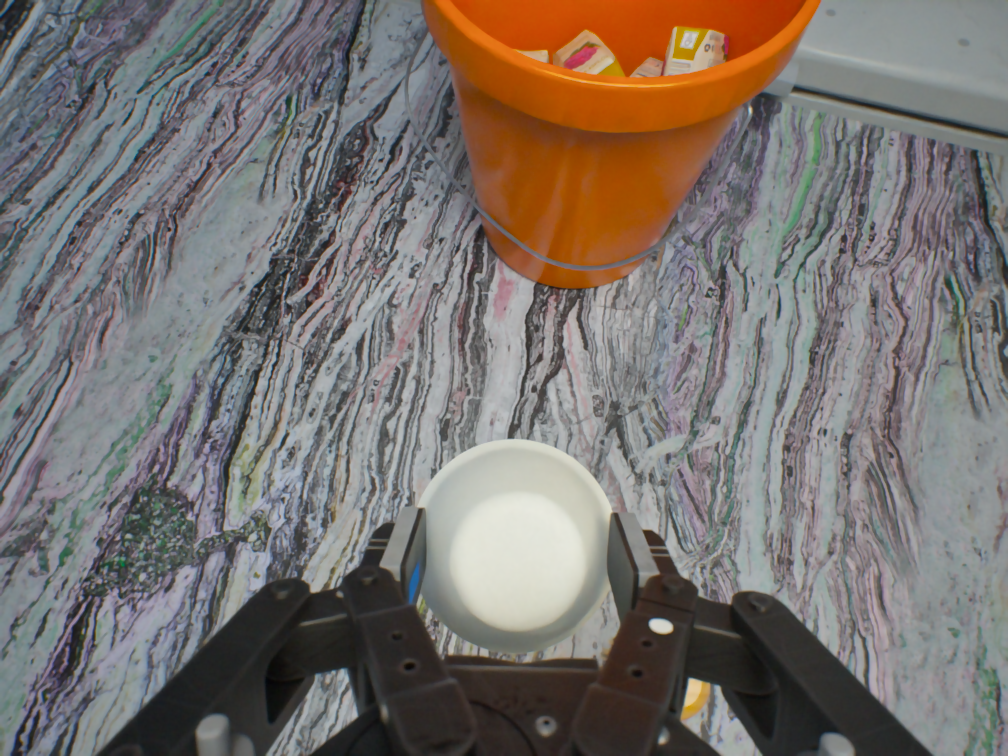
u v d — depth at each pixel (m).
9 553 0.519
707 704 0.482
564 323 0.608
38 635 0.496
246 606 0.139
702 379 0.586
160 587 0.510
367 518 0.533
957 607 0.511
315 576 0.514
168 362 0.587
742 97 0.385
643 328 0.606
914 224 0.657
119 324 0.602
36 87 0.715
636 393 0.580
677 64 0.495
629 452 0.558
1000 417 0.575
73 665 0.488
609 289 0.623
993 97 0.749
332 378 0.582
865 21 0.781
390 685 0.109
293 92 0.718
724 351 0.598
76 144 0.685
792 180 0.678
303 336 0.599
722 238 0.648
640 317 0.611
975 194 0.672
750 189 0.673
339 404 0.573
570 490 0.191
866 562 0.524
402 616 0.128
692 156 0.447
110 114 0.702
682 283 0.627
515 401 0.576
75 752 0.466
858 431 0.568
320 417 0.568
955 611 0.510
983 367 0.594
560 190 0.464
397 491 0.542
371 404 0.573
